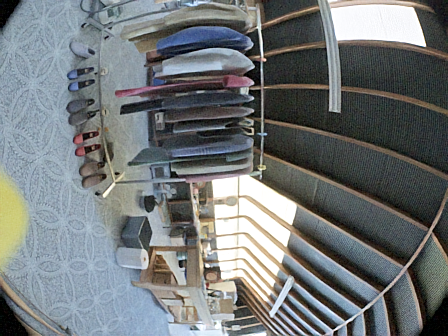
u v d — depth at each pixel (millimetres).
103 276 973
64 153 806
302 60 2020
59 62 587
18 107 315
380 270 1227
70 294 490
